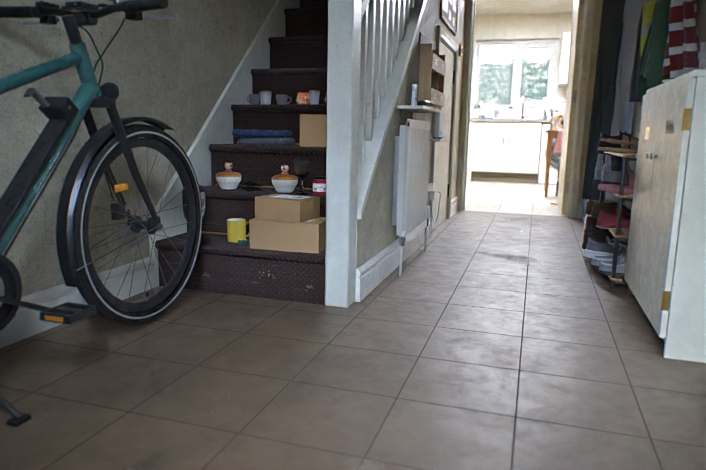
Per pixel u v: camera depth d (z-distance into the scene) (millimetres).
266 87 3198
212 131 2862
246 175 2820
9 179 1799
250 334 1953
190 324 2042
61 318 1403
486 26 8667
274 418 1386
